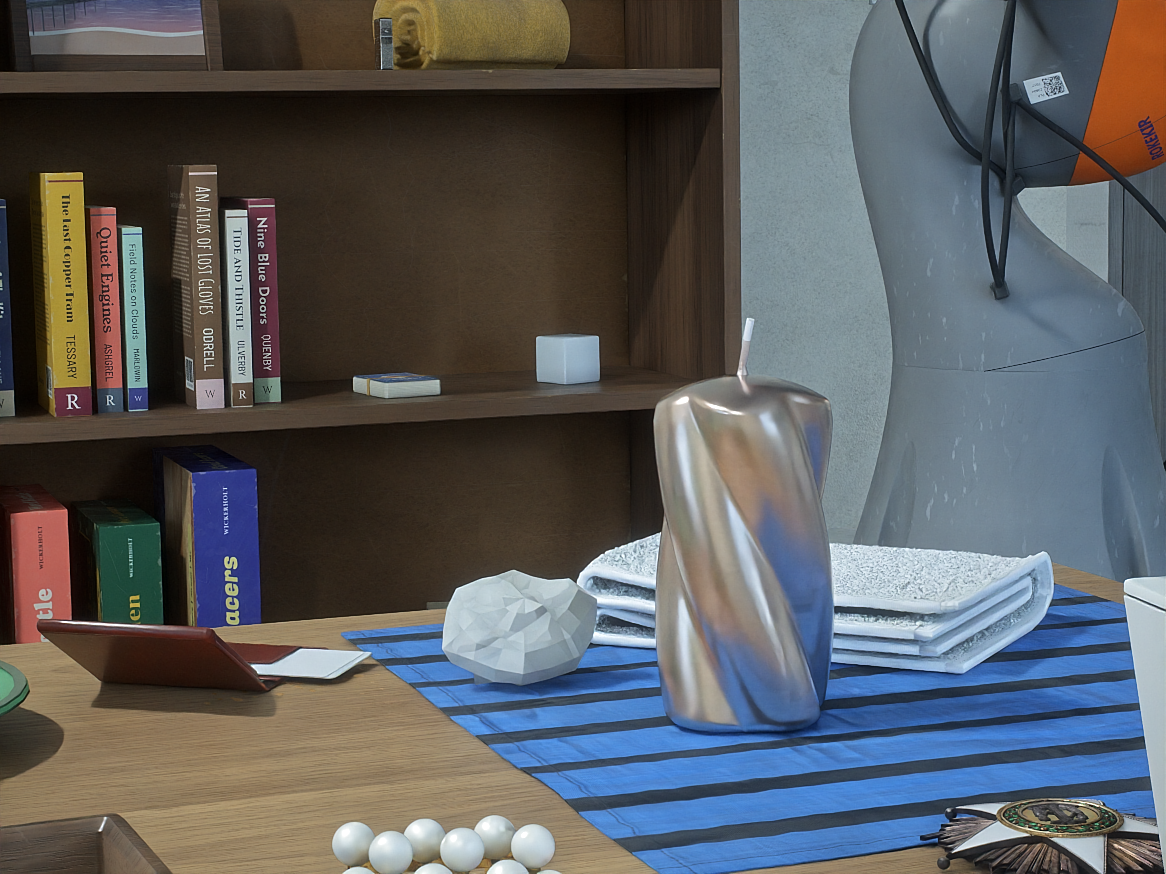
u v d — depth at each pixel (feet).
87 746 3.074
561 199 9.081
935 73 5.190
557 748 3.014
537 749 3.011
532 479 9.158
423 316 8.945
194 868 2.547
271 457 8.804
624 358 9.234
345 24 8.731
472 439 9.060
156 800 2.814
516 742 3.048
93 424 7.679
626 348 9.232
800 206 9.501
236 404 7.970
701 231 8.518
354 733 3.120
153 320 8.606
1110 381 5.236
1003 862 2.468
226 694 3.353
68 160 8.447
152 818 2.739
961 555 3.737
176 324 8.202
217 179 8.632
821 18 9.448
